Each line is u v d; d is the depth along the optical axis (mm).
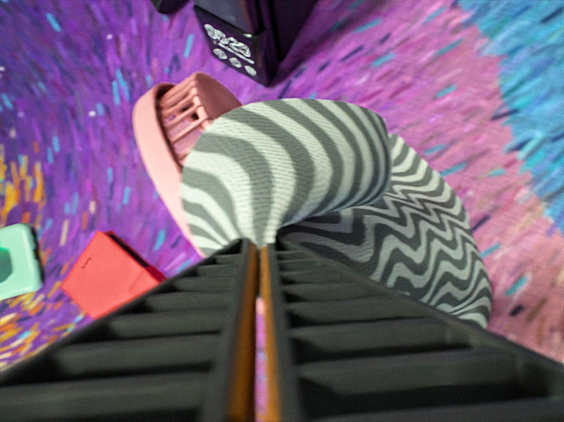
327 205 124
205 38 389
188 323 54
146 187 444
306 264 80
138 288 425
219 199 119
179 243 435
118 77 451
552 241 350
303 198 112
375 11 383
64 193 470
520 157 355
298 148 123
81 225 465
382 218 218
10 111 487
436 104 371
